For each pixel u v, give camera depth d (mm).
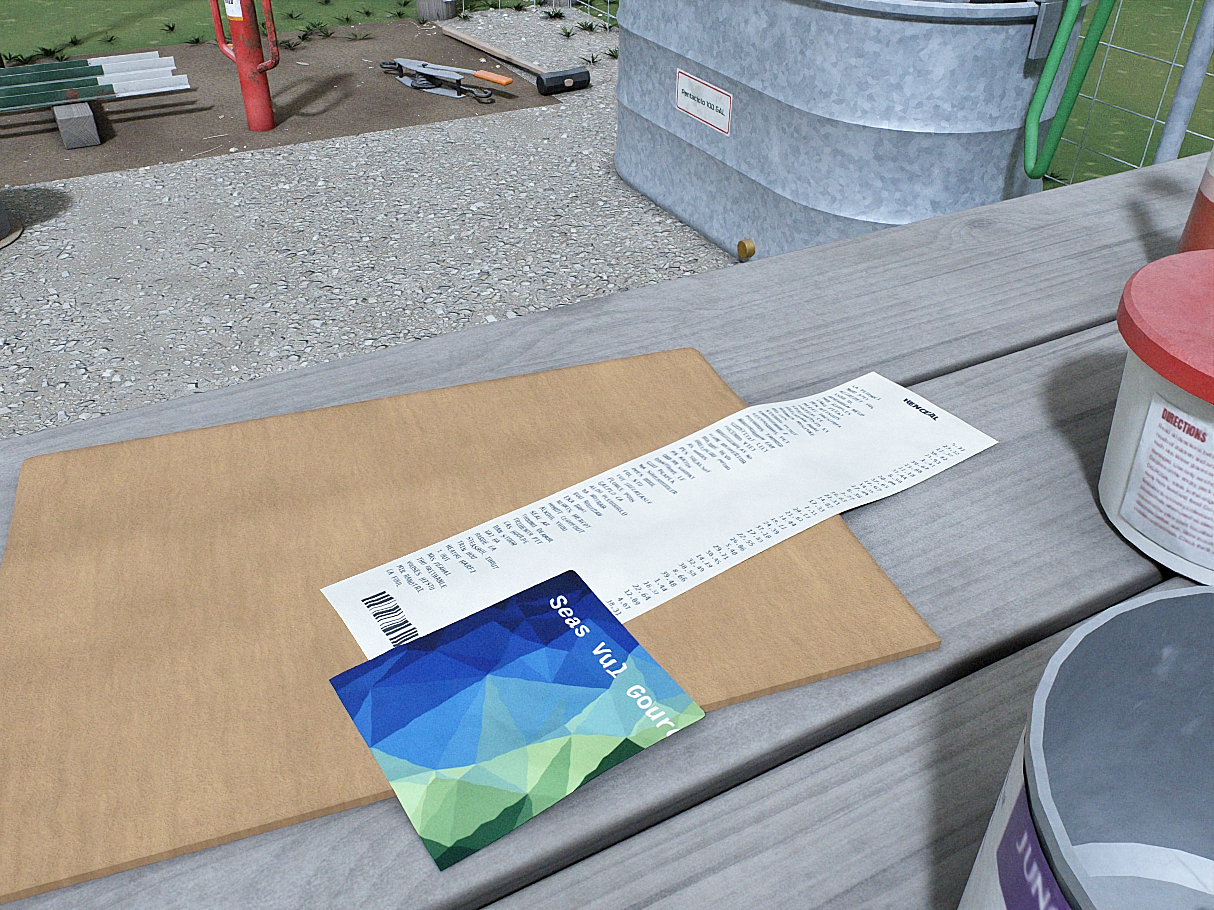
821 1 1879
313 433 445
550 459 426
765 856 287
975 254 610
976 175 1976
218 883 279
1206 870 277
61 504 403
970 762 314
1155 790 268
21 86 2901
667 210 2553
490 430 448
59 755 307
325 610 355
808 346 519
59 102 2881
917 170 1960
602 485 415
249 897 276
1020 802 197
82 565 372
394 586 365
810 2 1913
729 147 2258
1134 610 225
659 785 306
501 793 300
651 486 415
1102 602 381
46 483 414
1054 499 420
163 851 282
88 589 365
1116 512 397
